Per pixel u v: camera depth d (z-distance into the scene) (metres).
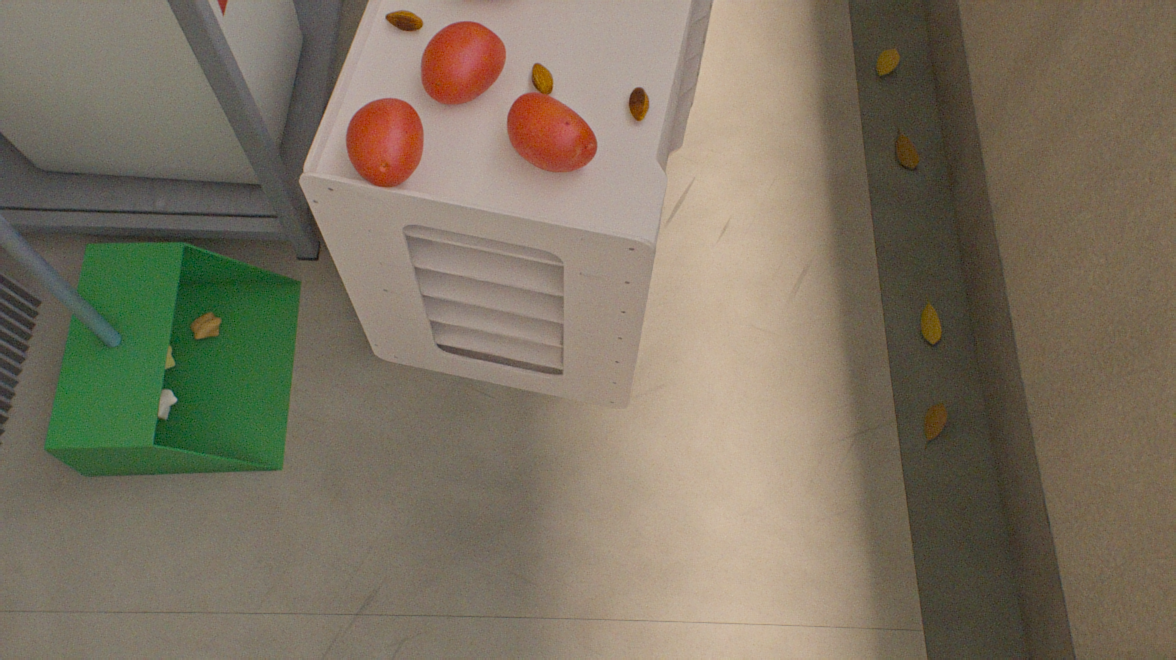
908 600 1.119
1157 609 0.868
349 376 1.220
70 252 1.286
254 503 1.153
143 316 1.137
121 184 1.248
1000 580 1.133
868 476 1.177
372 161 0.825
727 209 1.329
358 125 0.831
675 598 1.115
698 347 1.243
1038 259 1.093
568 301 0.969
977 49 1.278
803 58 1.436
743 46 1.444
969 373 1.238
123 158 1.208
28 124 1.151
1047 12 1.094
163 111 1.108
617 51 0.937
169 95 1.079
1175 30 0.864
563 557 1.132
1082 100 1.012
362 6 1.464
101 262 1.165
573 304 0.973
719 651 1.092
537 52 0.936
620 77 0.925
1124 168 0.932
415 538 1.138
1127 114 0.931
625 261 0.873
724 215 1.325
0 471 1.165
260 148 1.062
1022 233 1.133
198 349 1.228
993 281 1.203
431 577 1.120
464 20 0.950
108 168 1.233
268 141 1.073
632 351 1.043
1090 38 1.002
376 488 1.162
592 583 1.120
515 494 1.161
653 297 1.272
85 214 1.232
